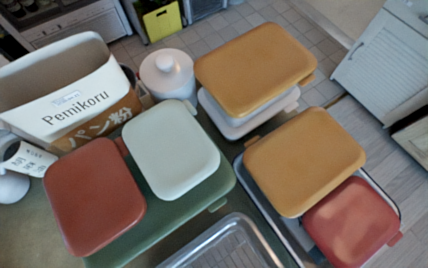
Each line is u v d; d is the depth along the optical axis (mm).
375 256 1240
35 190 415
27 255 372
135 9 1707
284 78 326
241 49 349
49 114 280
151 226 305
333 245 309
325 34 1916
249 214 396
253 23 1975
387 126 1492
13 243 379
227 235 350
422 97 1217
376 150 1490
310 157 340
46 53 293
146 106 487
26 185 408
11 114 253
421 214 1326
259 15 2015
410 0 1043
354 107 1625
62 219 254
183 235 383
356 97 1582
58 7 1464
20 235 384
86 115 316
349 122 1575
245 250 356
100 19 1646
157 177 273
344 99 1653
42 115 275
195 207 313
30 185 419
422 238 1275
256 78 327
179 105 314
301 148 346
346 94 1669
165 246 376
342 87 1695
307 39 1895
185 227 388
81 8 1516
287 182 325
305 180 326
